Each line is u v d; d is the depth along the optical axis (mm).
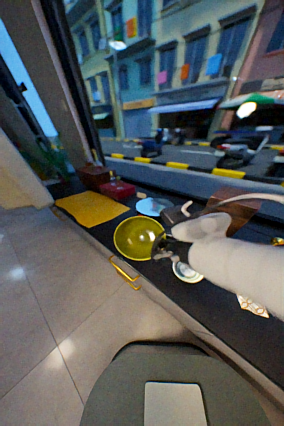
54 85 878
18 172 566
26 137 2054
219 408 320
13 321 662
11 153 529
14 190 640
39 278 854
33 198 648
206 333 399
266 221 602
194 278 380
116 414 314
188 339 599
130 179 1089
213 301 337
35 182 640
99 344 588
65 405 458
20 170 571
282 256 98
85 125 1018
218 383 351
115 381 355
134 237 374
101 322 655
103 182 971
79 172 1006
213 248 144
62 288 798
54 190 976
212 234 161
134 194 903
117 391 342
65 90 859
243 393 337
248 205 376
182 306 328
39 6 637
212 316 310
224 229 169
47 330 631
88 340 599
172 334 614
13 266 931
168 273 404
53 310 701
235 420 306
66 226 1315
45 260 972
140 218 351
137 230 377
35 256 1004
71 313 688
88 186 1040
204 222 159
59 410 450
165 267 422
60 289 793
